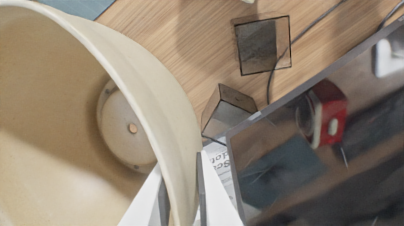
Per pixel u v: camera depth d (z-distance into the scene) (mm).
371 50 225
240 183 223
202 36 387
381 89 186
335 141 184
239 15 371
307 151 197
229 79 422
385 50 211
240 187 219
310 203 162
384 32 229
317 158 185
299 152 202
